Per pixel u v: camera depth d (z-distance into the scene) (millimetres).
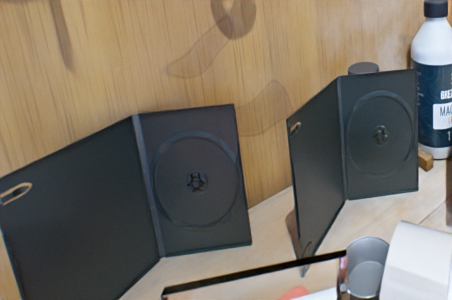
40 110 292
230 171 360
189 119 343
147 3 333
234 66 398
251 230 398
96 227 307
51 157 274
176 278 344
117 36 321
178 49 357
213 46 380
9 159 283
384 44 559
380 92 413
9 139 281
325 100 376
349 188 434
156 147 345
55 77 295
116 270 325
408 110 421
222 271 349
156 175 351
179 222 364
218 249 374
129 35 327
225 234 374
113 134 318
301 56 457
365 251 348
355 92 410
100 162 308
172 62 355
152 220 358
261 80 423
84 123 313
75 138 310
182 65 361
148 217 353
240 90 407
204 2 368
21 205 258
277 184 458
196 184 355
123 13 322
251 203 436
